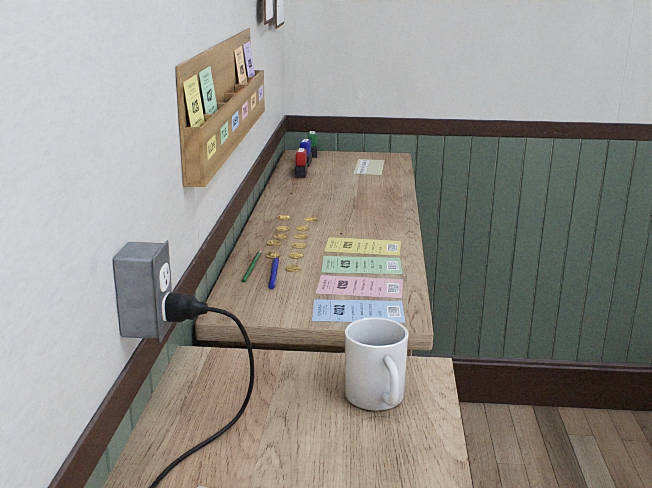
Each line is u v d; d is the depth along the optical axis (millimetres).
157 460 861
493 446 2352
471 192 2322
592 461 2286
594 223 2328
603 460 2291
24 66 612
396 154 2198
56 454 702
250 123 1492
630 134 2217
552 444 2364
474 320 2481
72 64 707
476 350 2521
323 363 1069
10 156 594
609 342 2473
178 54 1074
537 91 2199
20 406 626
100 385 810
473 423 2467
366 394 948
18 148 607
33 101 630
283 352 1097
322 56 2210
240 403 972
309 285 1321
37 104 638
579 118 2219
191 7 1138
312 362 1071
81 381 757
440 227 2371
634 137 2219
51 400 687
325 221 1639
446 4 2131
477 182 2309
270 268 1391
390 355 928
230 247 1489
